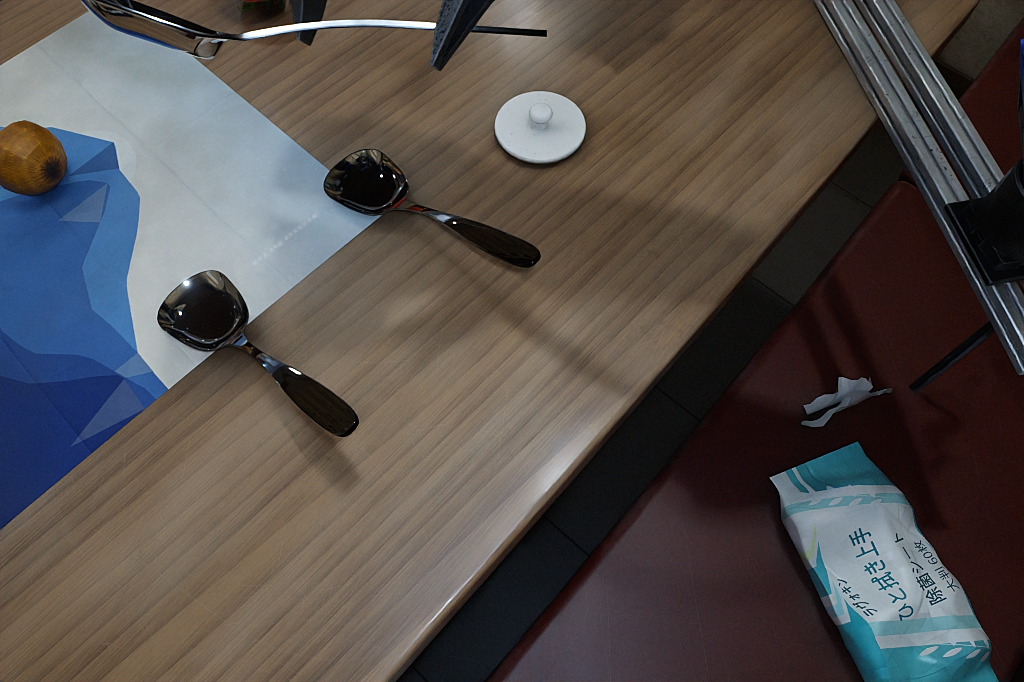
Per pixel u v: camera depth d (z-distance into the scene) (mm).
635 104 607
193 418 485
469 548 448
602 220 555
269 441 478
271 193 567
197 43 294
